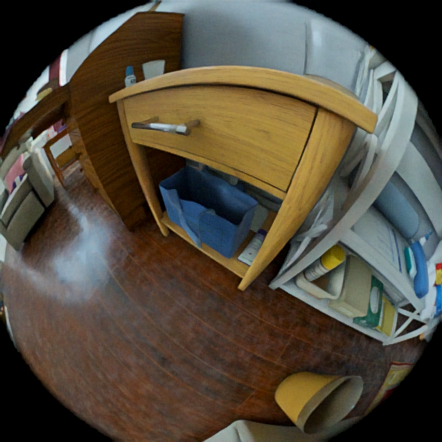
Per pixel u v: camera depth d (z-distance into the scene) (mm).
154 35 131
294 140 120
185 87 131
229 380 332
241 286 512
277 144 134
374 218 232
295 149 126
